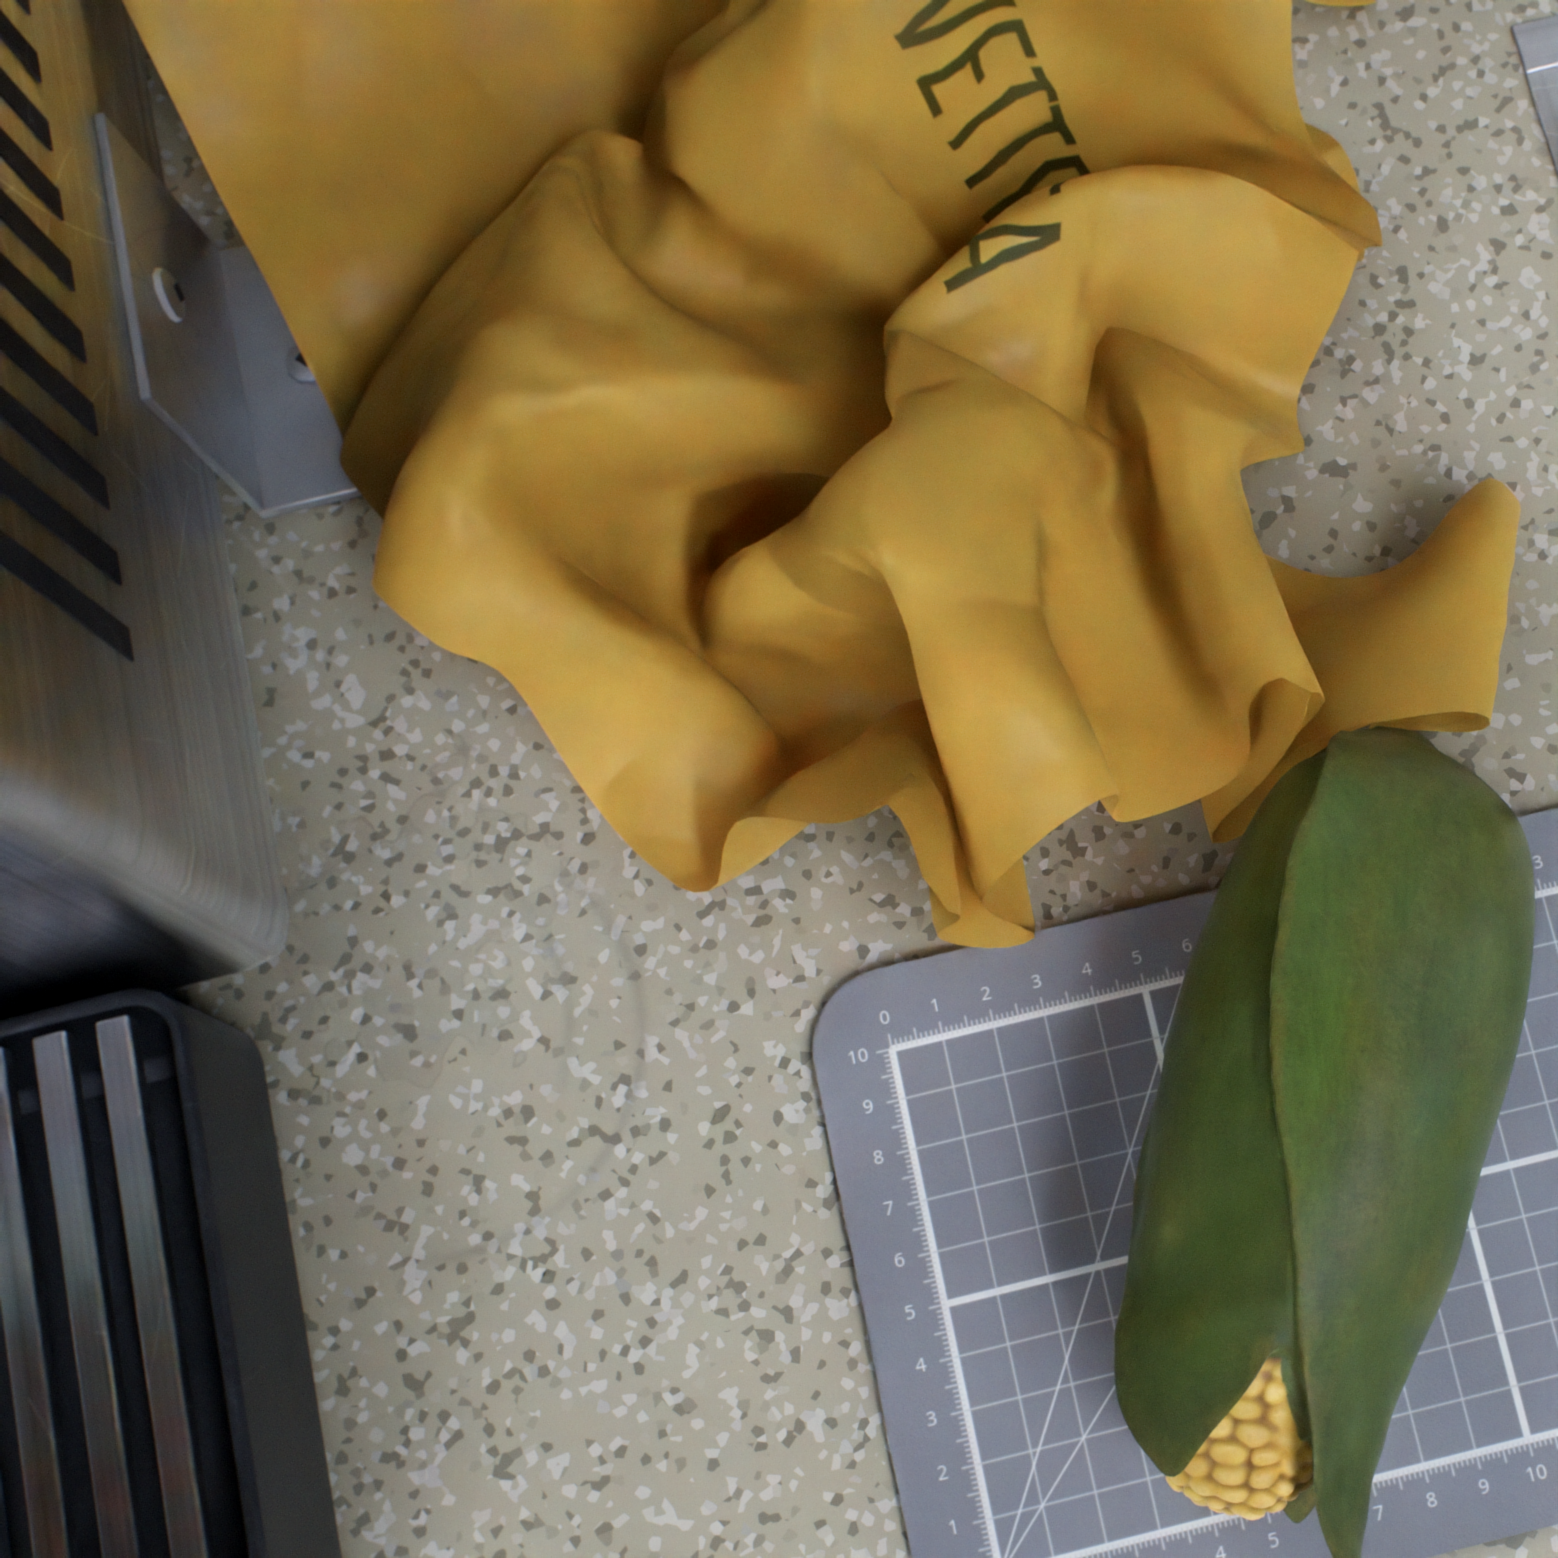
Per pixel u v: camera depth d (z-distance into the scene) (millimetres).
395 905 438
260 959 413
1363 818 381
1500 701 449
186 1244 419
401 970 435
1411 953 374
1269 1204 369
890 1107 427
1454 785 388
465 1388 417
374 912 438
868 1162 424
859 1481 414
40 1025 396
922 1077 428
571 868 440
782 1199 426
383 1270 422
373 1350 419
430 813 442
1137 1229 384
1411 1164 372
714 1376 418
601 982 435
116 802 356
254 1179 408
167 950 393
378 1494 413
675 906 438
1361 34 483
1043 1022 430
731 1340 420
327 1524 403
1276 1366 369
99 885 360
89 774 349
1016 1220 422
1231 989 381
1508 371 465
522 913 438
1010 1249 421
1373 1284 370
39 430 361
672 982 435
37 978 390
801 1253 423
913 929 438
